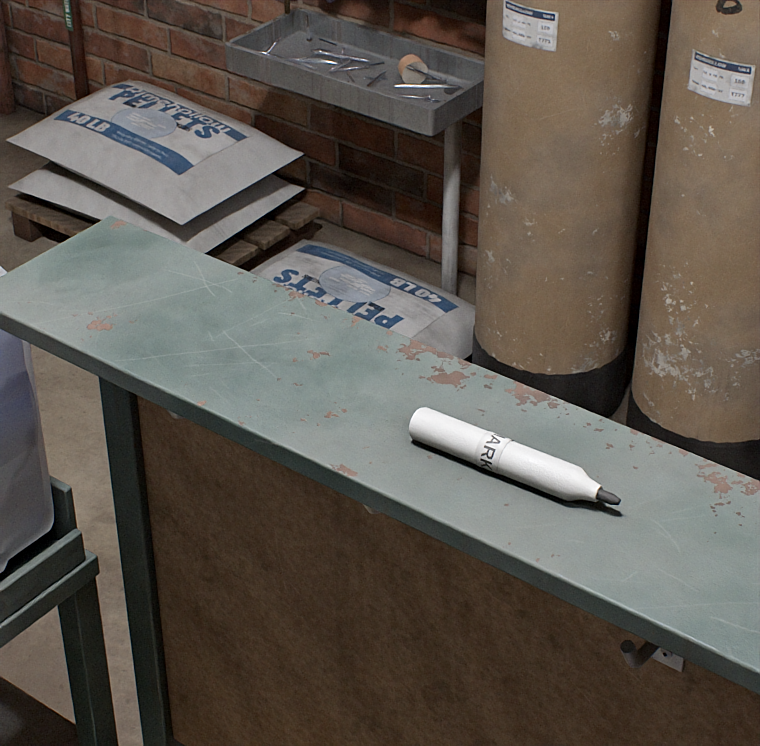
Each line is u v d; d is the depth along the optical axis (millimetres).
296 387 935
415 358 959
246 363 955
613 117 2825
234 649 1222
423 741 1125
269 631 1181
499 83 2853
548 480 843
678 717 955
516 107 2841
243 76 3837
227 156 3561
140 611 1266
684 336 2845
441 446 876
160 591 1249
